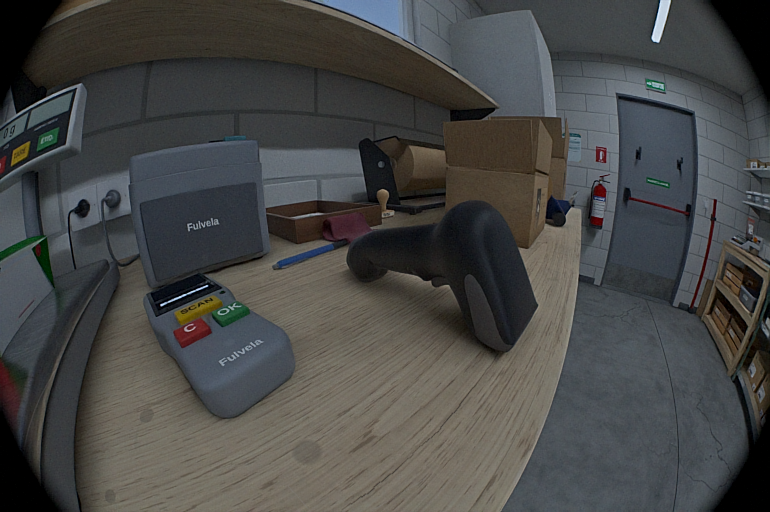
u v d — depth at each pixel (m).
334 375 0.130
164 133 0.382
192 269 0.244
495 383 0.118
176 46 0.266
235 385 0.091
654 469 0.341
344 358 0.144
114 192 0.293
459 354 0.144
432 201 0.906
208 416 0.090
